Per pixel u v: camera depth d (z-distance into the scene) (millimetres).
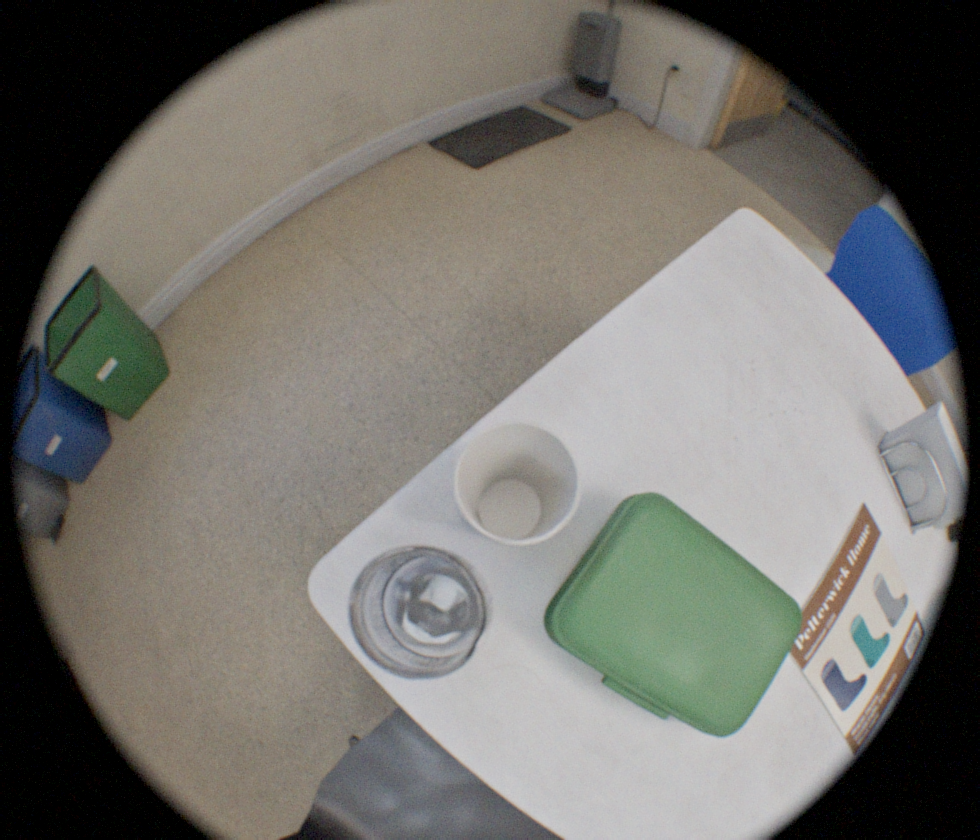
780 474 389
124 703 882
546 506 355
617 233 1421
